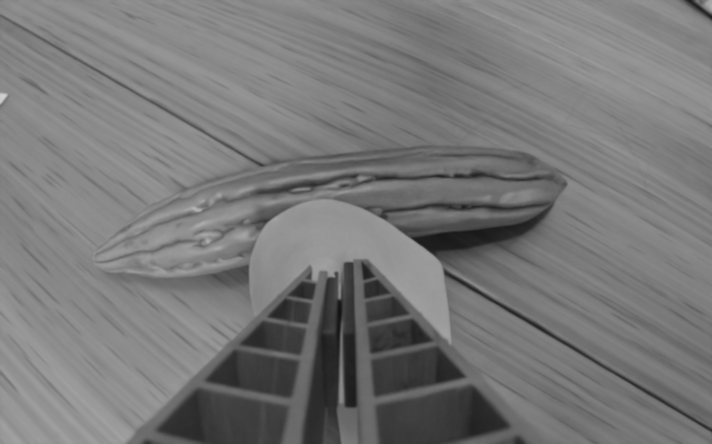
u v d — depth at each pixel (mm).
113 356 164
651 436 152
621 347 171
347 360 69
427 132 226
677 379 164
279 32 265
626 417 156
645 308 180
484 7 288
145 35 264
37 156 213
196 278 182
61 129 223
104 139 219
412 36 266
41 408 152
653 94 253
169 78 243
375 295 85
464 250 192
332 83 242
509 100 241
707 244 197
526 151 222
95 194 202
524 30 277
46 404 153
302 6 280
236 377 57
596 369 166
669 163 223
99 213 197
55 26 271
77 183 205
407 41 263
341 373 107
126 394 157
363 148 219
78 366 161
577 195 209
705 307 180
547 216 203
